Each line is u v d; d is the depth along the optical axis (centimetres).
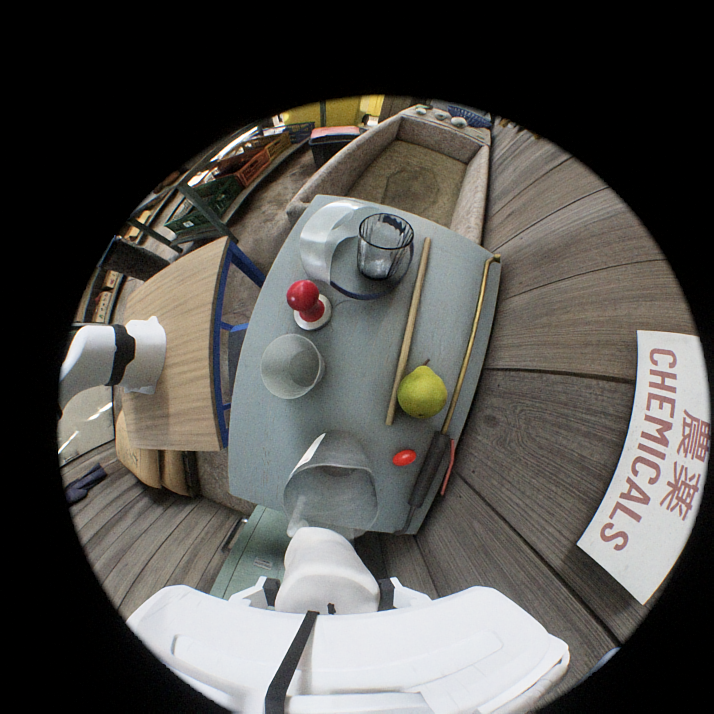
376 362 29.2
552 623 7.0
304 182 64.9
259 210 67.3
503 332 28.8
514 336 25.9
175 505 84.4
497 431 27.1
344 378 29.0
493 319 31.9
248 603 6.2
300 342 26.7
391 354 29.2
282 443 29.8
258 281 40.8
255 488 30.7
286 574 10.1
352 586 9.6
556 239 13.8
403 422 32.0
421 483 32.6
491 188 29.0
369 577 10.1
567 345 15.8
